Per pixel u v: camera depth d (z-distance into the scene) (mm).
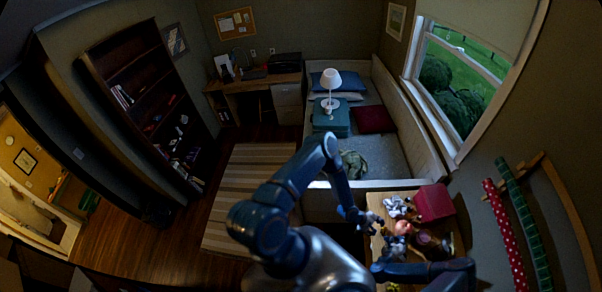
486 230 552
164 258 1418
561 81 186
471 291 264
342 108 1640
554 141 245
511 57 365
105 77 803
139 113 1195
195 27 1784
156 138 1420
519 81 369
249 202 387
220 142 2498
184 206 1822
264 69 2292
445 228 771
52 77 436
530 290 224
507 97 445
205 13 1778
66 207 1350
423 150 1120
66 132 749
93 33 600
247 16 1854
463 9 542
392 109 1697
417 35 1138
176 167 1470
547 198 264
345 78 1847
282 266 379
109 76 776
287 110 2355
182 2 1431
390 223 850
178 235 1600
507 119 463
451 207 722
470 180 714
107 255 1343
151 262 1373
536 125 320
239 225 338
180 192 1764
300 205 1303
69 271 485
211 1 1660
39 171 928
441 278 307
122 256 1370
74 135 833
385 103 1893
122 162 1181
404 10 1169
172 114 1628
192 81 1925
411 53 1273
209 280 1305
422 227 804
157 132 1430
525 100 357
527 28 248
